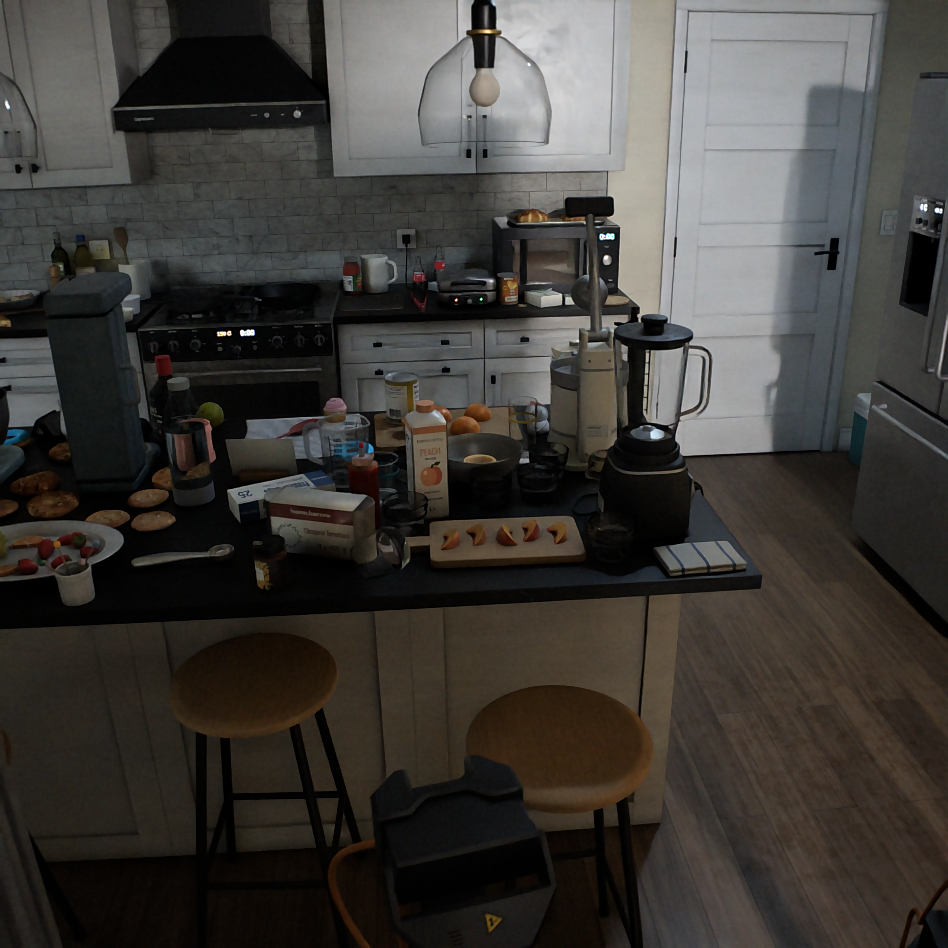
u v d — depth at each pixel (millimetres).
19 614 1557
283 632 2029
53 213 3919
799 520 3947
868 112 4035
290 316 3614
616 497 1756
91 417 1952
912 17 3902
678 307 4330
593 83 3590
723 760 2547
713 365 4472
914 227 3107
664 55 3888
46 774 2127
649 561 1704
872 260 4315
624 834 1621
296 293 3796
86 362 1906
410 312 3620
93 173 3554
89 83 3433
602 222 3759
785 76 3975
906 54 3961
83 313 1865
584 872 2187
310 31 3731
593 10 3485
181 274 4069
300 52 3759
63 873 2189
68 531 1816
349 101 3541
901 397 3272
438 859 543
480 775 604
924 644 3052
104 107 3465
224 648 1931
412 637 2051
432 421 1806
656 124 3997
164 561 1695
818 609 3274
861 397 4422
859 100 4025
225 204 3969
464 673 2111
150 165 3873
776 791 2427
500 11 3460
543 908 545
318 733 2142
